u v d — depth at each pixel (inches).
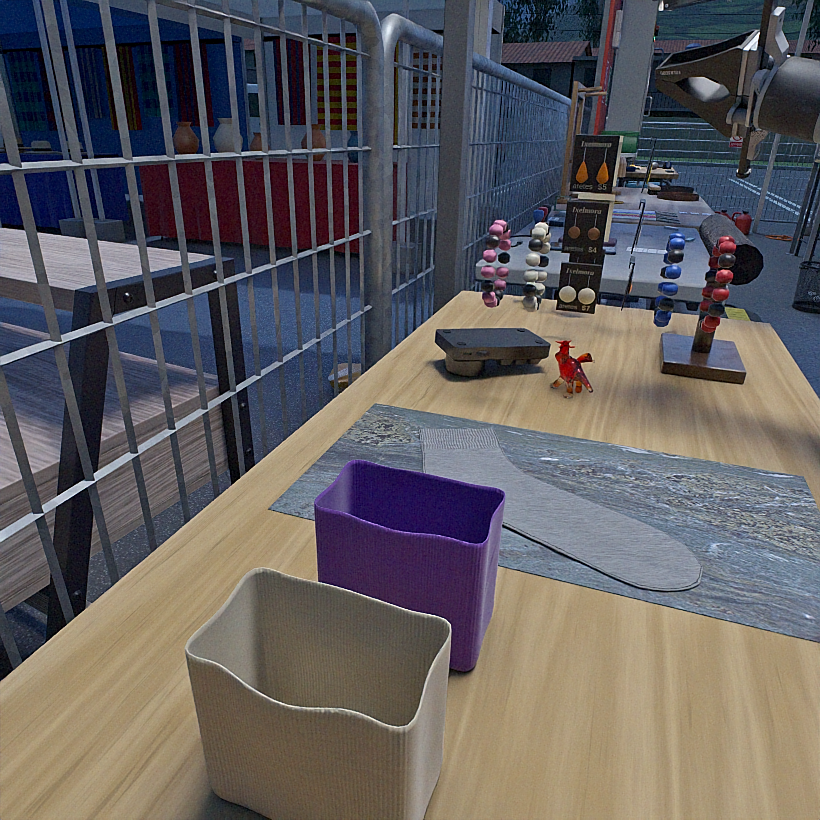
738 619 13.66
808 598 14.31
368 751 7.75
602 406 24.35
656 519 17.20
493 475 19.09
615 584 14.68
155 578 14.63
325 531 11.86
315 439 21.34
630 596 14.31
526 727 11.12
